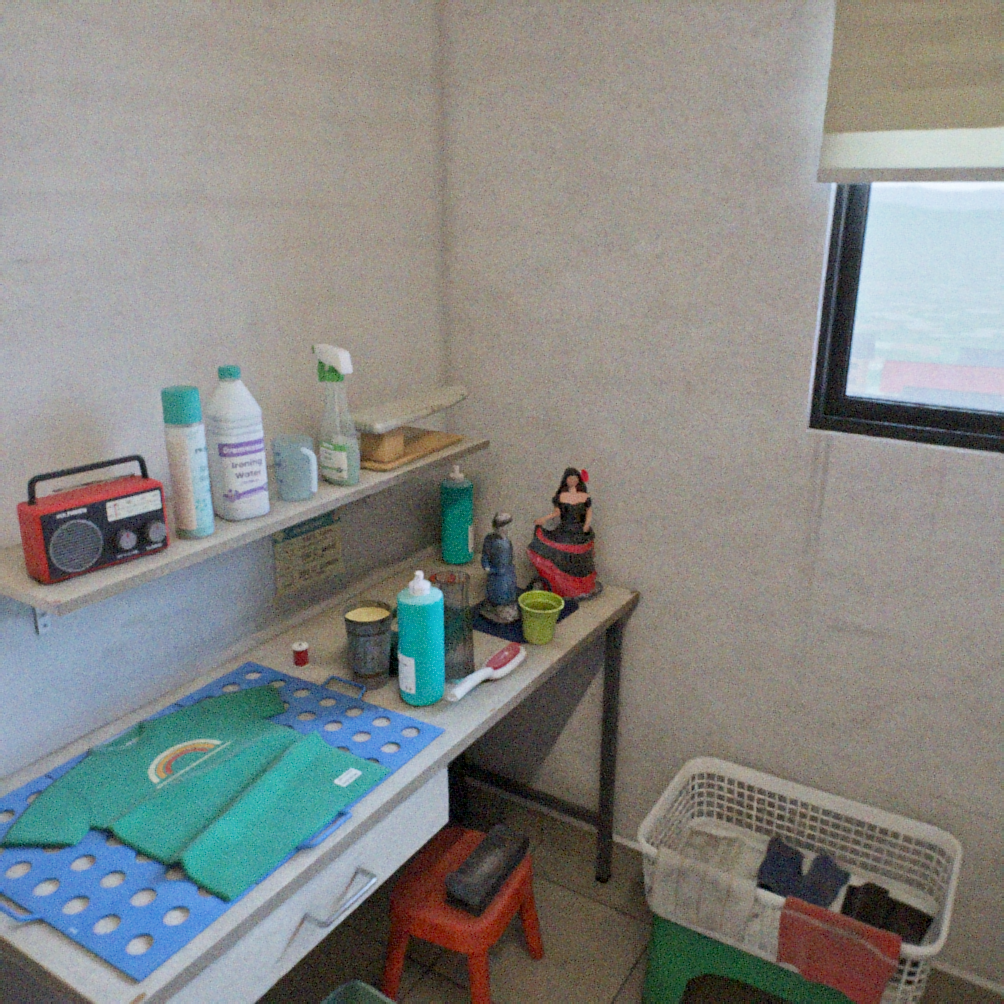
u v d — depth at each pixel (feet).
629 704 7.433
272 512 5.107
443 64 6.801
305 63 5.709
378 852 4.649
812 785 6.748
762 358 6.111
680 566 6.852
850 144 5.371
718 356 6.269
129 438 5.092
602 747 7.427
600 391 6.822
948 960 6.539
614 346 6.664
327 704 5.446
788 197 5.755
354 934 7.258
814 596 6.356
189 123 5.074
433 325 7.293
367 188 6.377
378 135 6.380
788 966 5.703
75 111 4.513
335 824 4.305
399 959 6.418
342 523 6.760
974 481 5.615
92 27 4.513
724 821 6.959
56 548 4.081
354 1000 5.874
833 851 6.799
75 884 3.989
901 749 6.312
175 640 5.613
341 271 6.298
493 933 6.118
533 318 6.962
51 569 4.087
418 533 7.605
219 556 5.799
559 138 6.467
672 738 7.297
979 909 6.317
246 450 4.875
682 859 5.815
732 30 5.672
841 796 6.647
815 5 5.393
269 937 4.032
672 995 6.238
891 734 6.322
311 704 5.417
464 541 7.458
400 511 7.342
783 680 6.649
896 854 6.323
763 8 5.546
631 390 6.685
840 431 6.046
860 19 5.184
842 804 6.457
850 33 5.225
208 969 3.737
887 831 6.528
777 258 5.889
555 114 6.435
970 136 5.043
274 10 5.437
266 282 5.743
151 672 5.499
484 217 6.958
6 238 4.334
